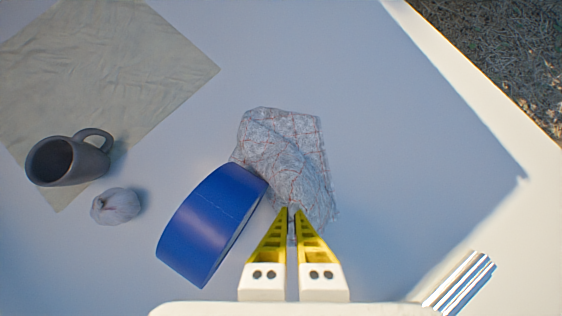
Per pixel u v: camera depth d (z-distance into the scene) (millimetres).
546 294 228
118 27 301
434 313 55
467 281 213
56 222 240
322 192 198
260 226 242
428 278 231
